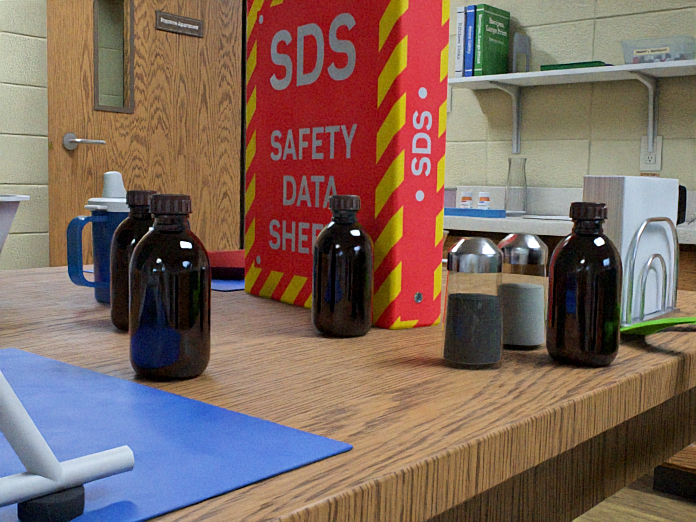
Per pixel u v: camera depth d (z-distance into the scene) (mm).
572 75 2714
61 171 3268
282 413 422
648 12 2729
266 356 560
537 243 597
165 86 3631
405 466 349
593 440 587
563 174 2953
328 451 358
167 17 3608
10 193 3437
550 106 2972
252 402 442
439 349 597
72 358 540
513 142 3059
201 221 3848
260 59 835
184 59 3702
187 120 3741
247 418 405
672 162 2705
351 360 553
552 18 2948
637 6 2751
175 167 3707
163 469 331
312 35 753
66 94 3260
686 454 2248
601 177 701
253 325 680
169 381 484
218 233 3936
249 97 857
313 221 762
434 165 680
